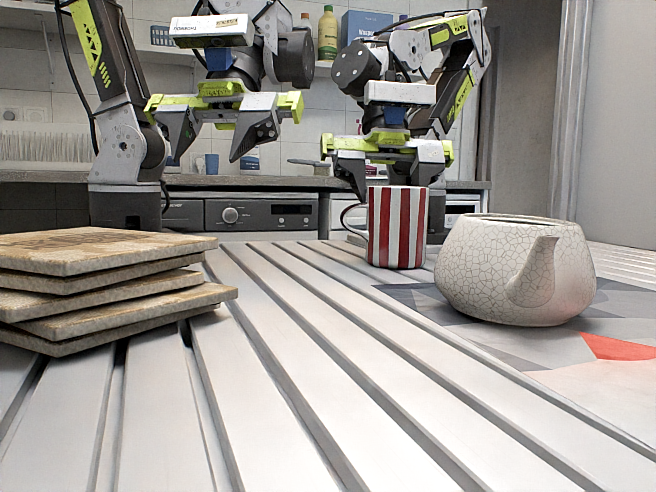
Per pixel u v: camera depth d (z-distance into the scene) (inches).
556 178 42.70
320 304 18.99
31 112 80.02
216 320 16.63
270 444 9.09
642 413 10.62
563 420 10.26
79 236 16.85
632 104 37.47
